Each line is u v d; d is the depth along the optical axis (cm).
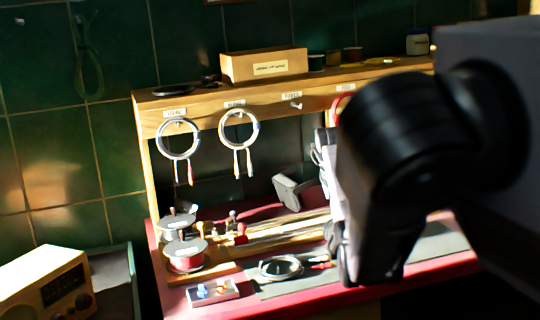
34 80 137.1
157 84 145.9
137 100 125.3
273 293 106.9
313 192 160.3
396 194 43.9
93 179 147.0
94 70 140.6
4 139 138.4
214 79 141.1
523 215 46.0
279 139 159.5
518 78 43.8
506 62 44.7
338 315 110.7
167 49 144.5
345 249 71.8
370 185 44.0
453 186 45.4
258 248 124.1
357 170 46.2
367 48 160.6
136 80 144.1
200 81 146.7
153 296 159.8
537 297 51.0
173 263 116.9
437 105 43.6
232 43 149.0
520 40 42.9
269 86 128.6
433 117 42.6
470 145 42.9
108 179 148.1
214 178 156.8
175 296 109.9
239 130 155.4
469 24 51.8
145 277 157.9
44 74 137.5
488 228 52.3
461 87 45.0
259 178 160.6
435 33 53.3
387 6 159.3
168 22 143.0
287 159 161.7
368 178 44.2
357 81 134.7
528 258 48.4
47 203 145.0
